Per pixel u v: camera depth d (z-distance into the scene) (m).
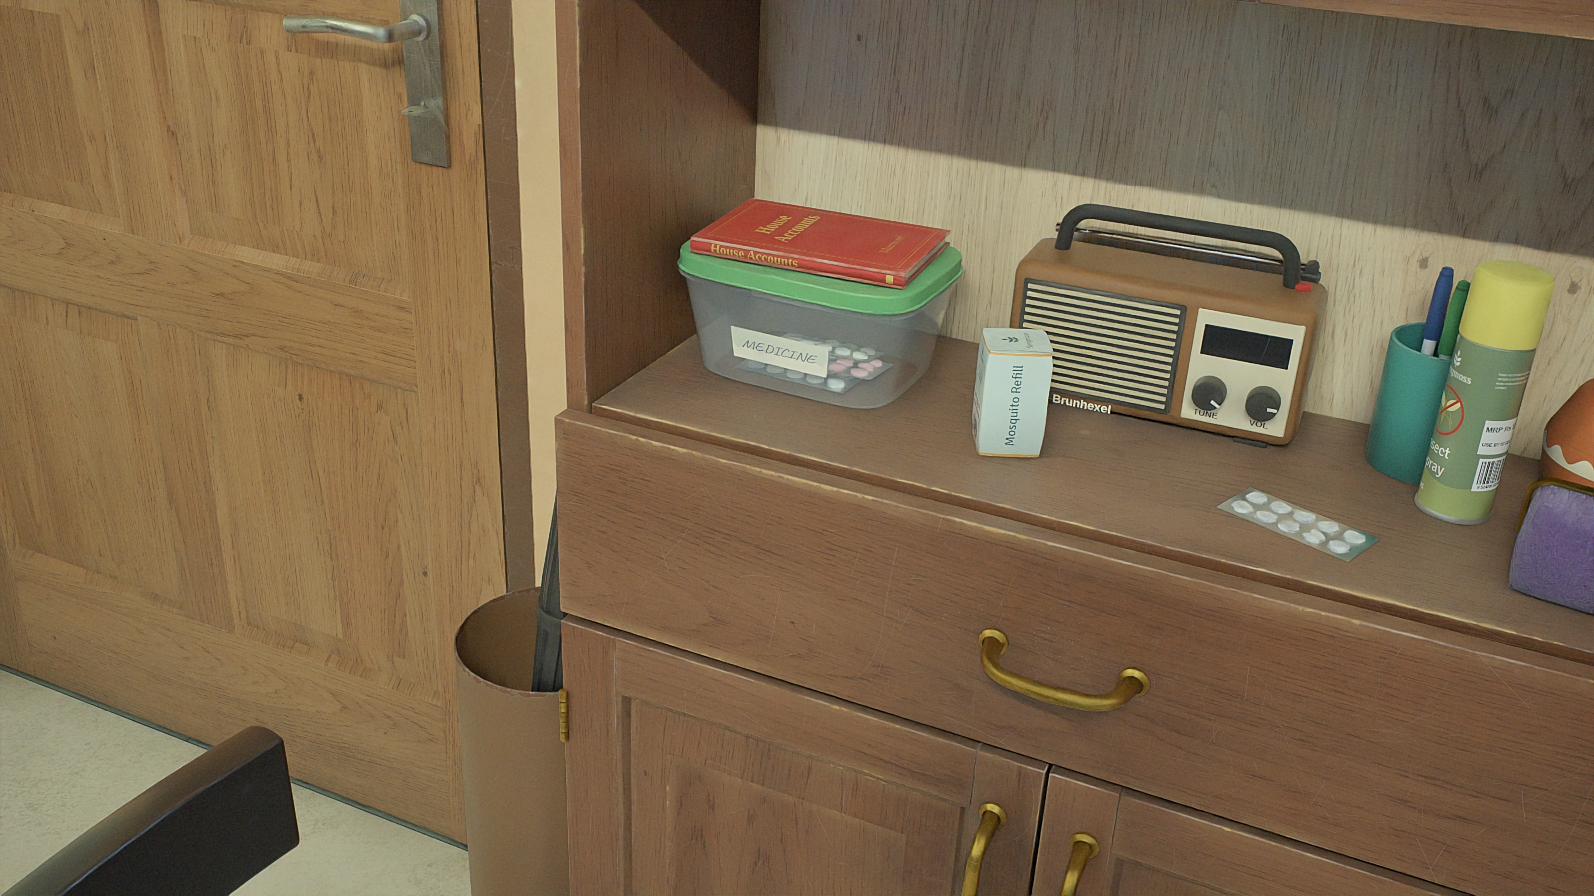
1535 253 1.044
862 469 1.035
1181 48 1.092
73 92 1.635
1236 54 1.077
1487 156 1.033
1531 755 0.879
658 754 1.195
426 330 1.542
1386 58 1.036
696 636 1.124
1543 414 1.083
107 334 1.770
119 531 1.906
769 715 1.124
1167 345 1.081
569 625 1.177
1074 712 1.005
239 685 1.916
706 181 1.204
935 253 1.143
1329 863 0.966
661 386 1.147
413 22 1.375
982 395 1.042
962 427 1.103
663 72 1.103
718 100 1.192
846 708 1.091
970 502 1.006
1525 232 1.041
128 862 0.585
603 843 1.260
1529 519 0.905
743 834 1.186
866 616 1.048
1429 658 0.882
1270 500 1.018
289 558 1.784
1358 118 1.059
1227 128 1.100
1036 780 1.040
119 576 1.952
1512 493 1.044
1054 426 1.111
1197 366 1.080
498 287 1.479
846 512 1.021
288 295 1.608
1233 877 1.002
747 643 1.105
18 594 2.051
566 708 1.211
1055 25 1.125
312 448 1.692
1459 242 1.062
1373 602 0.911
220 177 1.590
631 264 1.123
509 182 1.424
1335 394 1.142
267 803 0.645
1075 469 1.049
